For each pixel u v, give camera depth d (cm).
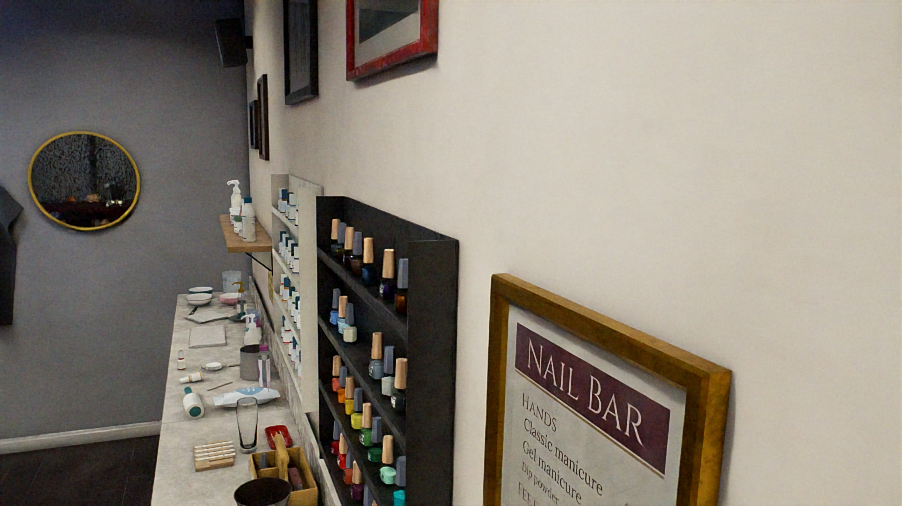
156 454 373.6
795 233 33.5
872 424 30.0
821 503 32.7
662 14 42.3
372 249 105.1
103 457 368.6
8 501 322.1
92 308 374.2
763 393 35.9
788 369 34.3
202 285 393.8
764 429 35.9
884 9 28.7
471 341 75.1
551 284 57.2
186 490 168.7
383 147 107.0
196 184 382.4
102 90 356.6
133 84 361.4
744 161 36.4
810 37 32.2
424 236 87.4
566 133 53.8
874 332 29.8
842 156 30.9
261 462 171.4
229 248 256.6
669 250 42.6
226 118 381.9
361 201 123.2
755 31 35.3
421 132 88.6
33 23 339.8
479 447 74.2
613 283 48.6
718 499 39.4
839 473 31.7
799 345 33.6
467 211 74.5
